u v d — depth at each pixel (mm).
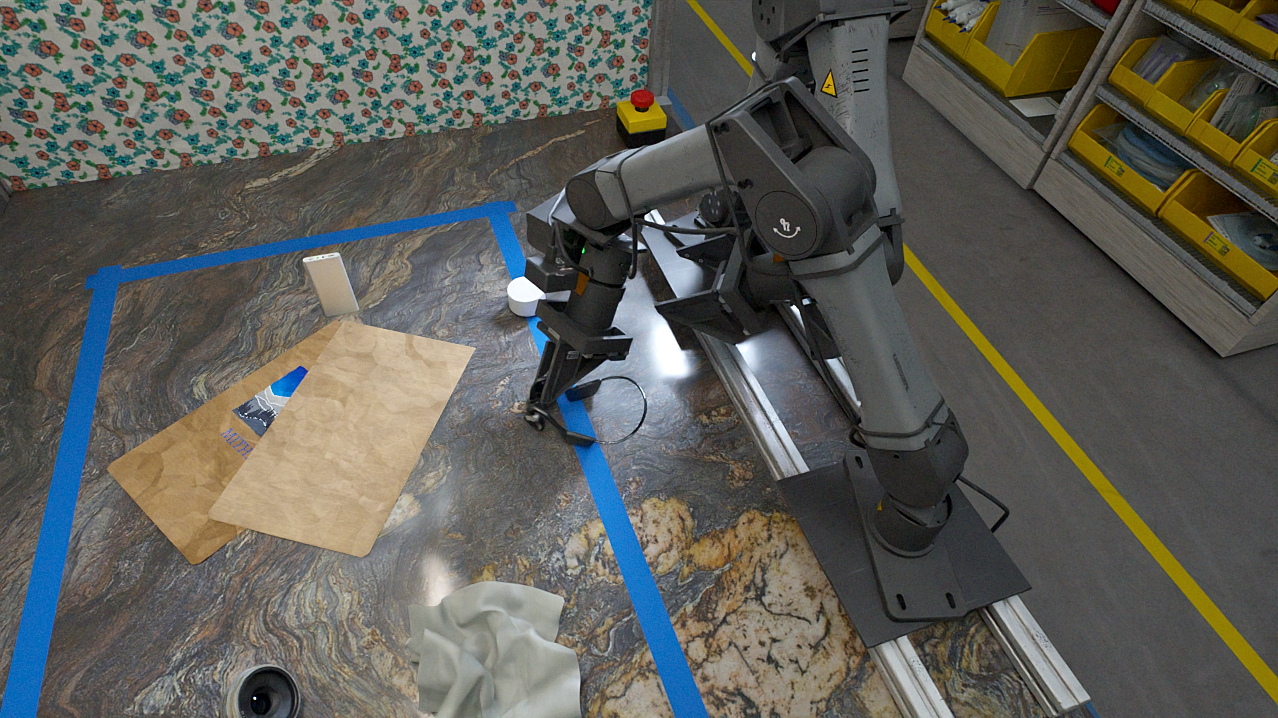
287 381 867
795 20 623
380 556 725
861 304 560
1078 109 2494
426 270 1009
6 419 816
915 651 654
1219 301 2171
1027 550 1770
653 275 1020
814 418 863
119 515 744
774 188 526
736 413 863
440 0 1087
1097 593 1703
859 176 545
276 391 856
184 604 686
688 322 819
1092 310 2354
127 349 892
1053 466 1939
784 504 783
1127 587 1716
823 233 523
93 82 1017
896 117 3118
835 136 549
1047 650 659
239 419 828
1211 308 2198
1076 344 2248
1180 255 2262
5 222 1041
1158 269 2336
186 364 880
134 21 979
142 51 1008
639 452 821
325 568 715
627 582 717
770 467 805
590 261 768
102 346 893
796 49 658
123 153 1100
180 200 1090
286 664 653
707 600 709
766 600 711
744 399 839
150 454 792
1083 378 2154
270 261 1008
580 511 768
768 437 804
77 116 1042
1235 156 2069
